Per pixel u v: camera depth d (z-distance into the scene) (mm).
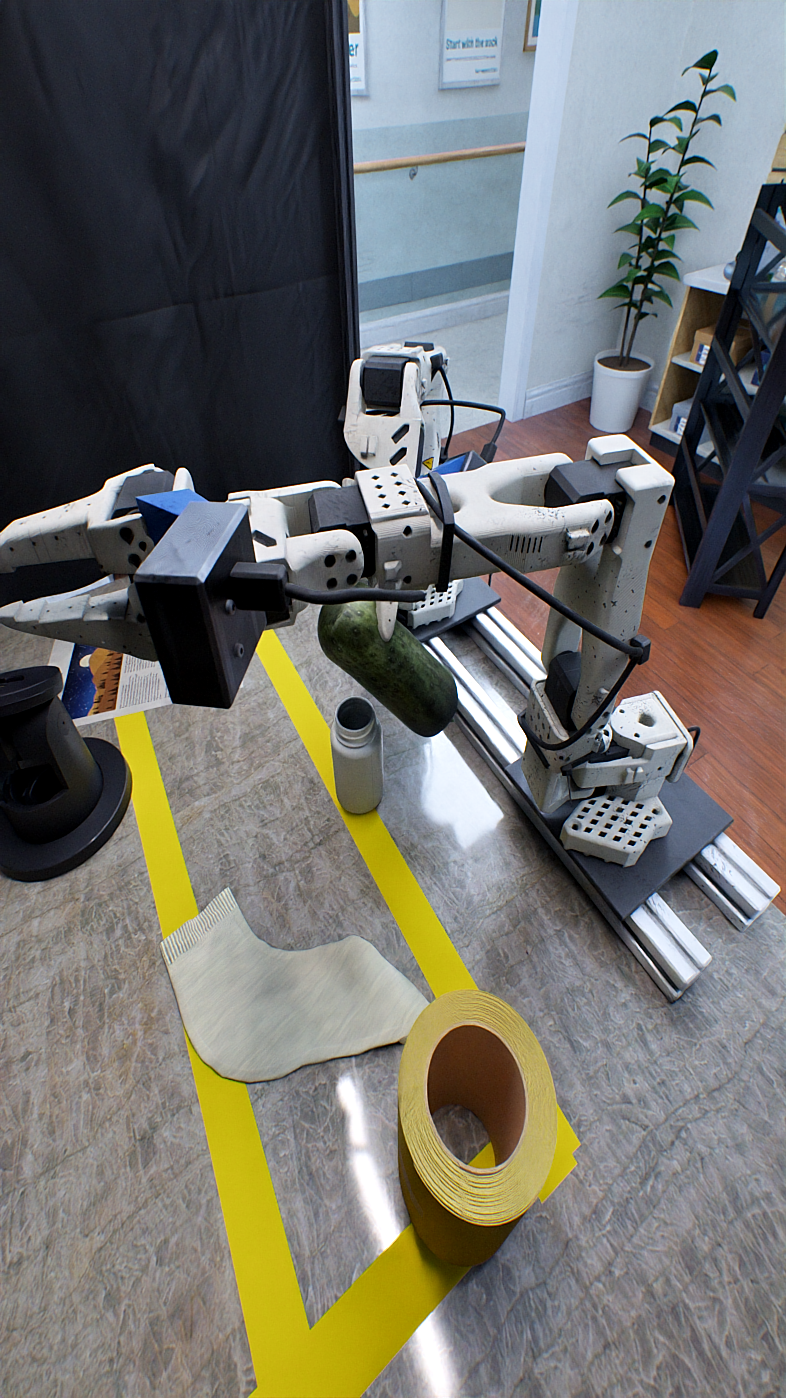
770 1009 378
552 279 2828
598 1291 295
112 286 592
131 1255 311
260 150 601
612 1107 345
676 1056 362
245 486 787
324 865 459
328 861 462
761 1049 363
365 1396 275
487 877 447
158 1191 327
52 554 228
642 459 274
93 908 442
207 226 613
